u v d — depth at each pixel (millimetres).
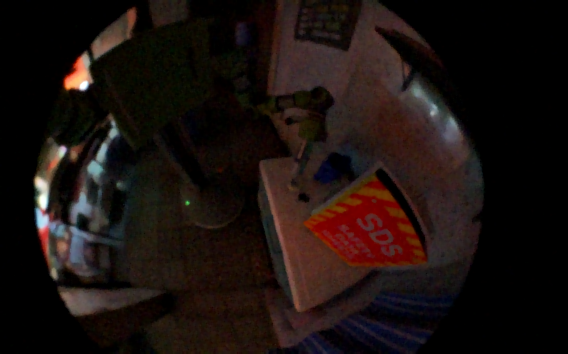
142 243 908
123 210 1013
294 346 171
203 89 268
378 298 198
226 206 890
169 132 431
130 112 143
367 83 294
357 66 283
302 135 337
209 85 272
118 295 334
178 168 618
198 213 853
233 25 1100
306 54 542
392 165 334
